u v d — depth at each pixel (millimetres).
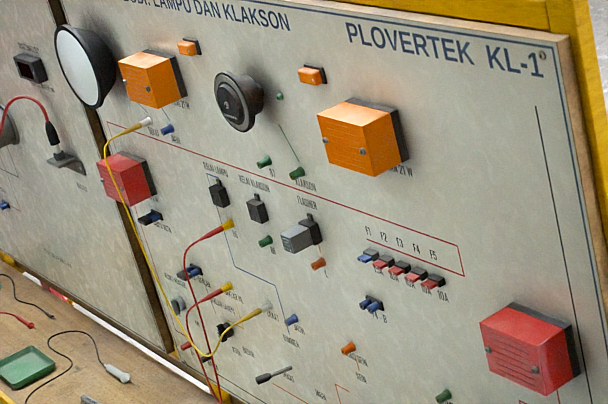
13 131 2982
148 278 2736
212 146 2167
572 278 1519
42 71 2662
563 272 1528
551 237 1518
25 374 3012
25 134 2949
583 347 1559
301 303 2145
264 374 2244
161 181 2412
